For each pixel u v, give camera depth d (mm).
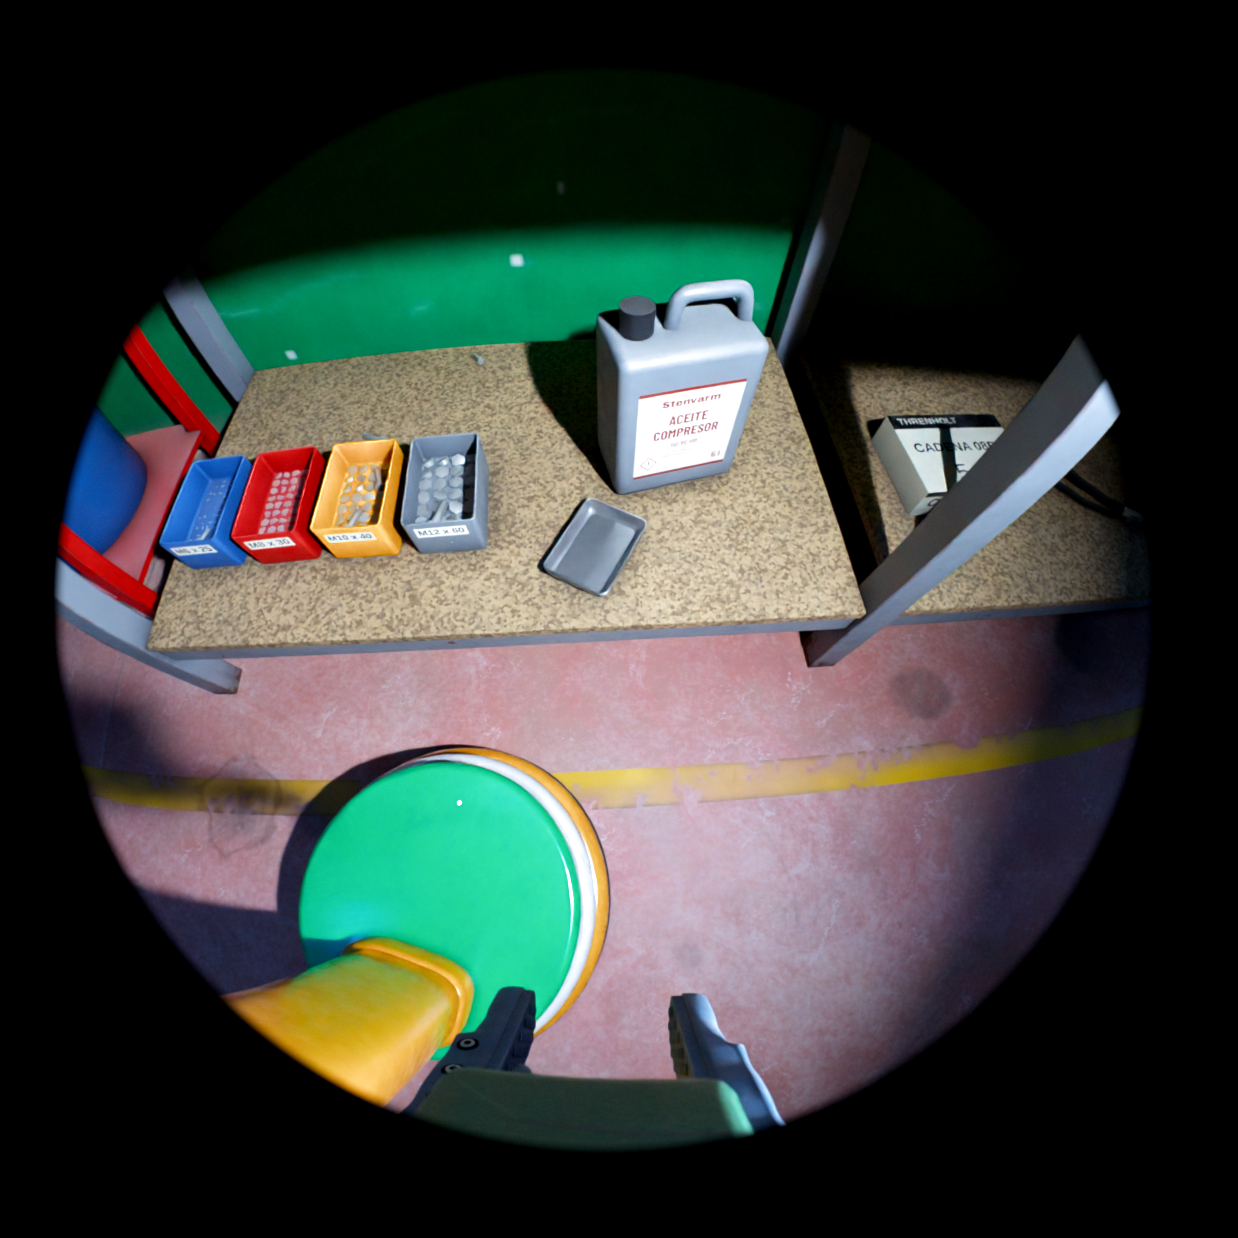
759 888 694
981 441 709
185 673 709
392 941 502
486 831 568
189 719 800
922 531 517
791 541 693
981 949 636
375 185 639
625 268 807
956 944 644
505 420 799
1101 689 818
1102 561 683
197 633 630
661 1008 624
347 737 793
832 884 694
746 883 698
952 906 670
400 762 776
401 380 849
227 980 613
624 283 833
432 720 807
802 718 808
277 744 785
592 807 748
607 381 587
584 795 755
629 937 667
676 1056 109
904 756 777
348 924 518
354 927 517
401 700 822
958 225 702
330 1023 292
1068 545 695
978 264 769
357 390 840
